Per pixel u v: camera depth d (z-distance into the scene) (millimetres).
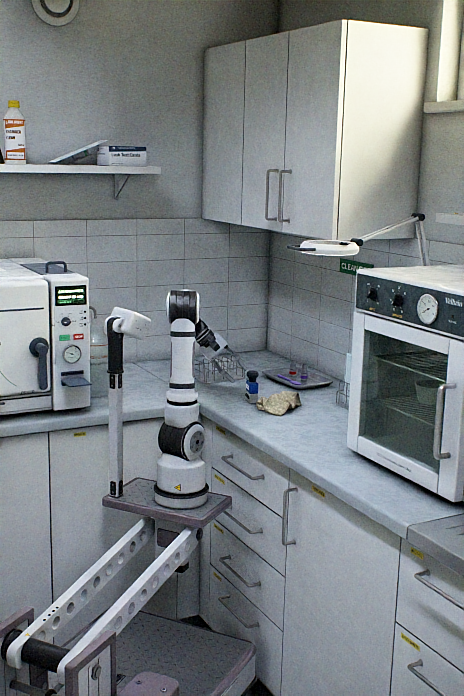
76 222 3223
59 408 2720
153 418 2876
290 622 2532
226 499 2680
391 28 2614
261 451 2605
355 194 2675
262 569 2660
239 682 2561
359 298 2315
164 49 3252
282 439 2548
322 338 3331
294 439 2551
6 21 2973
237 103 3128
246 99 3068
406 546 2019
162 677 2223
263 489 2613
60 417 2707
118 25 3154
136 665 2547
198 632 2731
